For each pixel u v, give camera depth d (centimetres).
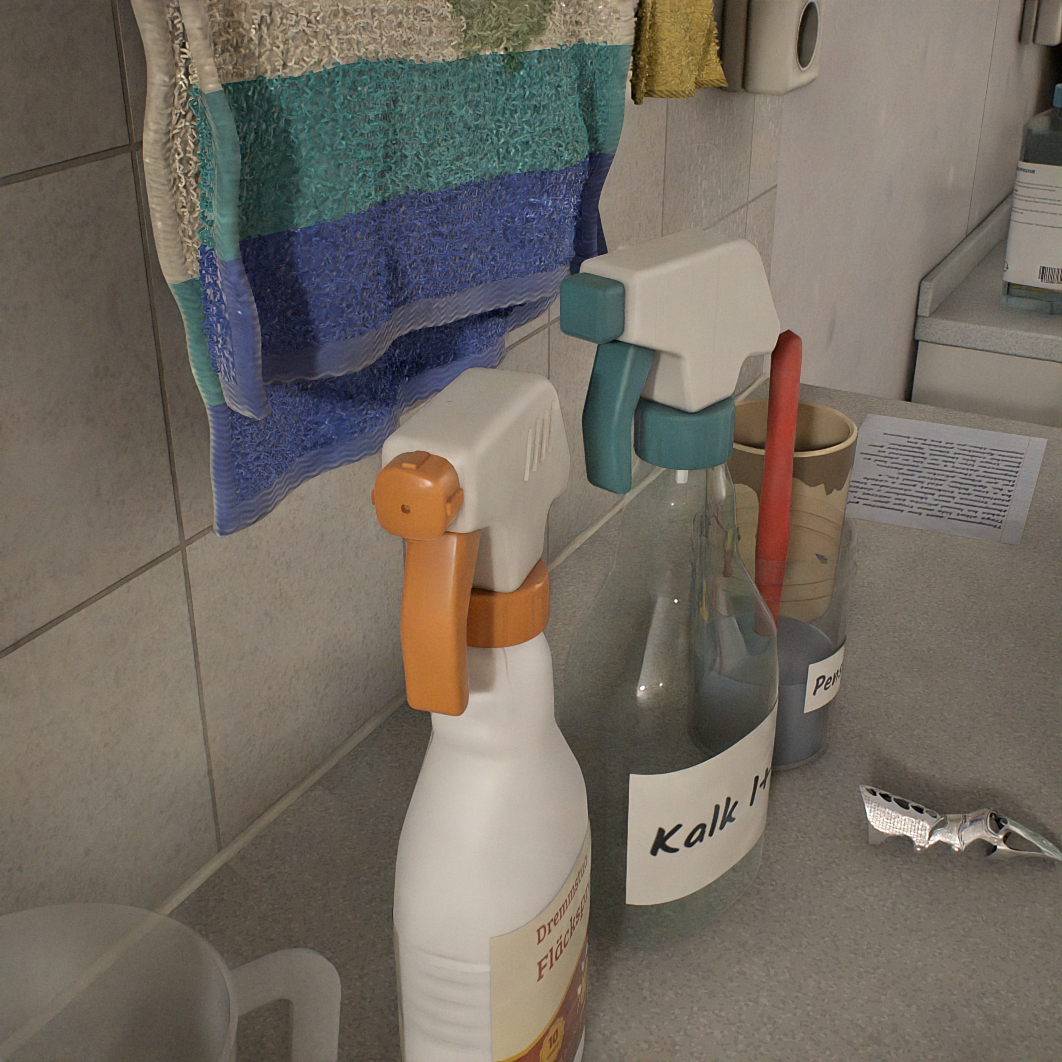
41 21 44.6
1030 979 56.1
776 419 66.2
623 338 46.5
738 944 57.7
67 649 51.4
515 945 43.8
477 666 42.4
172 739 57.8
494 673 42.4
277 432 51.4
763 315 51.4
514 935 43.6
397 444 36.4
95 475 50.7
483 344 60.7
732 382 51.2
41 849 52.5
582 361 84.2
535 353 78.6
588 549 88.1
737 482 76.3
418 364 59.5
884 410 108.1
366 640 69.4
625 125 82.5
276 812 65.0
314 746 67.3
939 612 81.3
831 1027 53.9
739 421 81.3
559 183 58.2
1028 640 78.6
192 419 54.7
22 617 49.1
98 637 52.7
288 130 44.2
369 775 67.7
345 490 65.0
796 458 74.6
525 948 44.1
